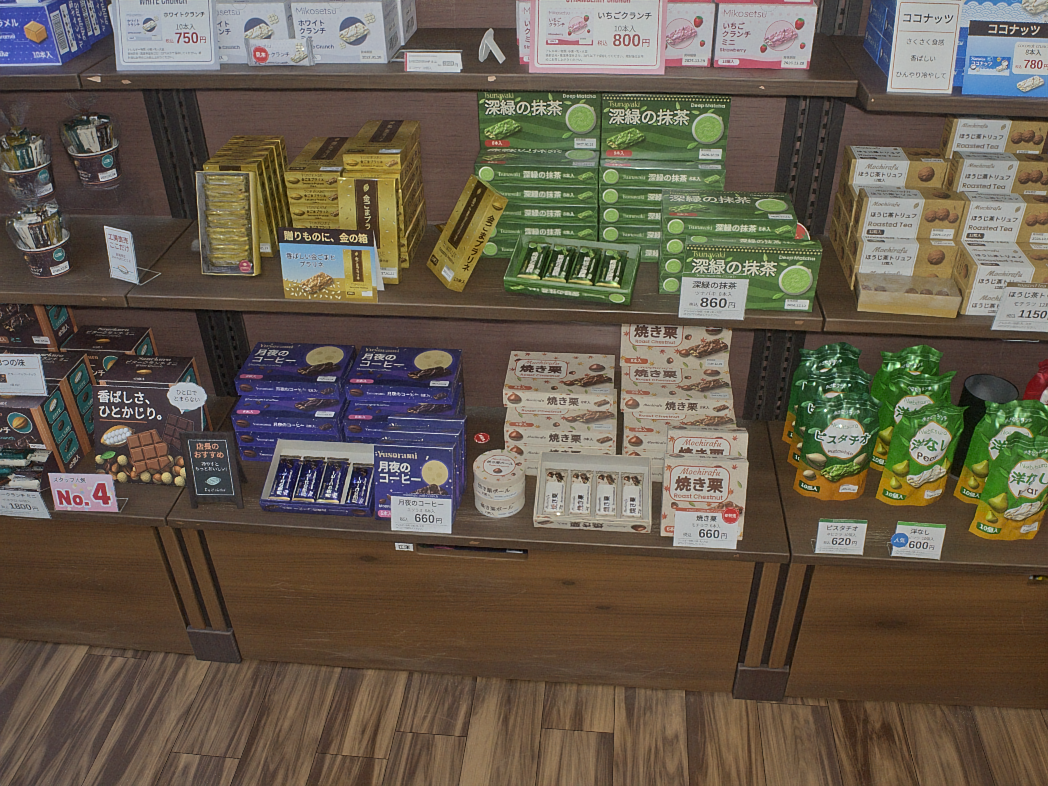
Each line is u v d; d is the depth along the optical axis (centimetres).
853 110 163.7
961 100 127.5
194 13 140.5
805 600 180.6
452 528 176.5
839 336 190.3
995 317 146.6
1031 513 166.9
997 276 146.7
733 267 149.6
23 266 171.5
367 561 184.9
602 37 135.3
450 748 189.1
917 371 184.3
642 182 159.2
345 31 140.9
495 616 190.5
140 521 181.0
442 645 197.5
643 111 156.0
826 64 139.5
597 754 187.4
